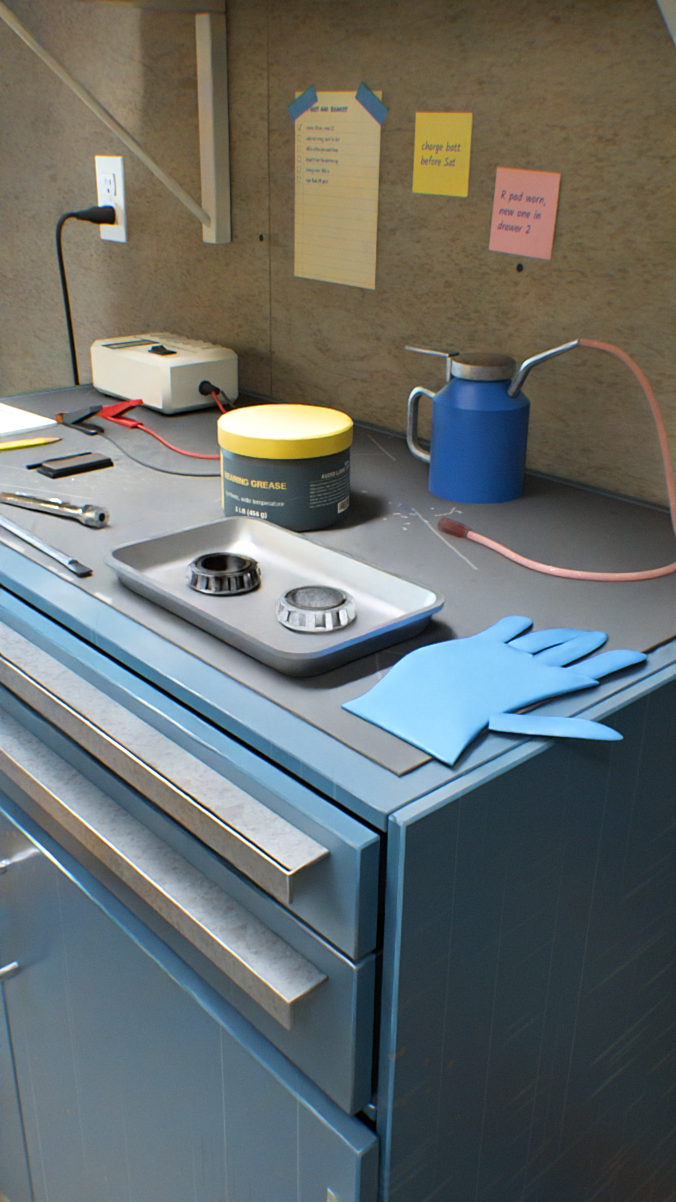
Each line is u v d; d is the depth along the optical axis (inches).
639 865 27.94
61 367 70.11
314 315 50.29
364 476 40.69
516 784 22.52
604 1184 33.46
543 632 27.27
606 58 36.02
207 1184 29.82
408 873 20.81
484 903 23.14
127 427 47.08
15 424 46.51
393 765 21.88
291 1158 25.54
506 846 23.03
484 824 22.15
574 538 34.61
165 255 58.09
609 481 40.27
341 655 25.45
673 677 26.02
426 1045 23.32
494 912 23.55
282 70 47.72
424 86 42.04
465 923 22.85
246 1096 26.52
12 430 45.58
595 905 26.89
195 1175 30.31
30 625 29.54
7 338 74.92
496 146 40.23
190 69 52.49
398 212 44.73
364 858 20.63
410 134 43.18
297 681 25.21
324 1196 24.77
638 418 38.64
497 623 27.92
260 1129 26.40
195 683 25.30
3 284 73.28
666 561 32.81
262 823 21.95
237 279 53.94
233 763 23.16
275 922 23.50
